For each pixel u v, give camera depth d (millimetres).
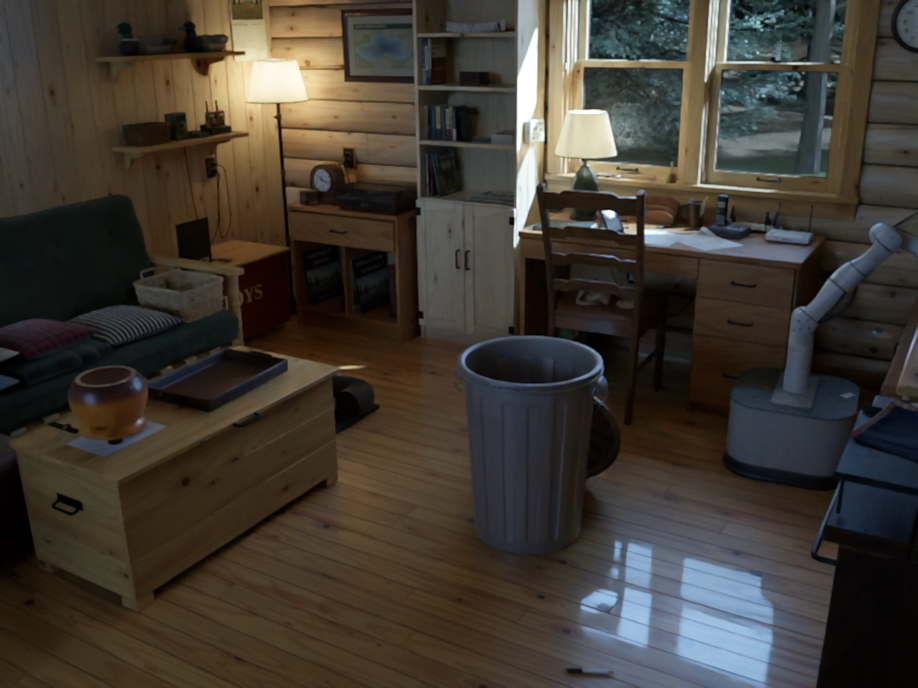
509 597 2827
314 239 5135
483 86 4591
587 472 3485
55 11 4225
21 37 4100
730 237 4123
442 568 2984
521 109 4498
